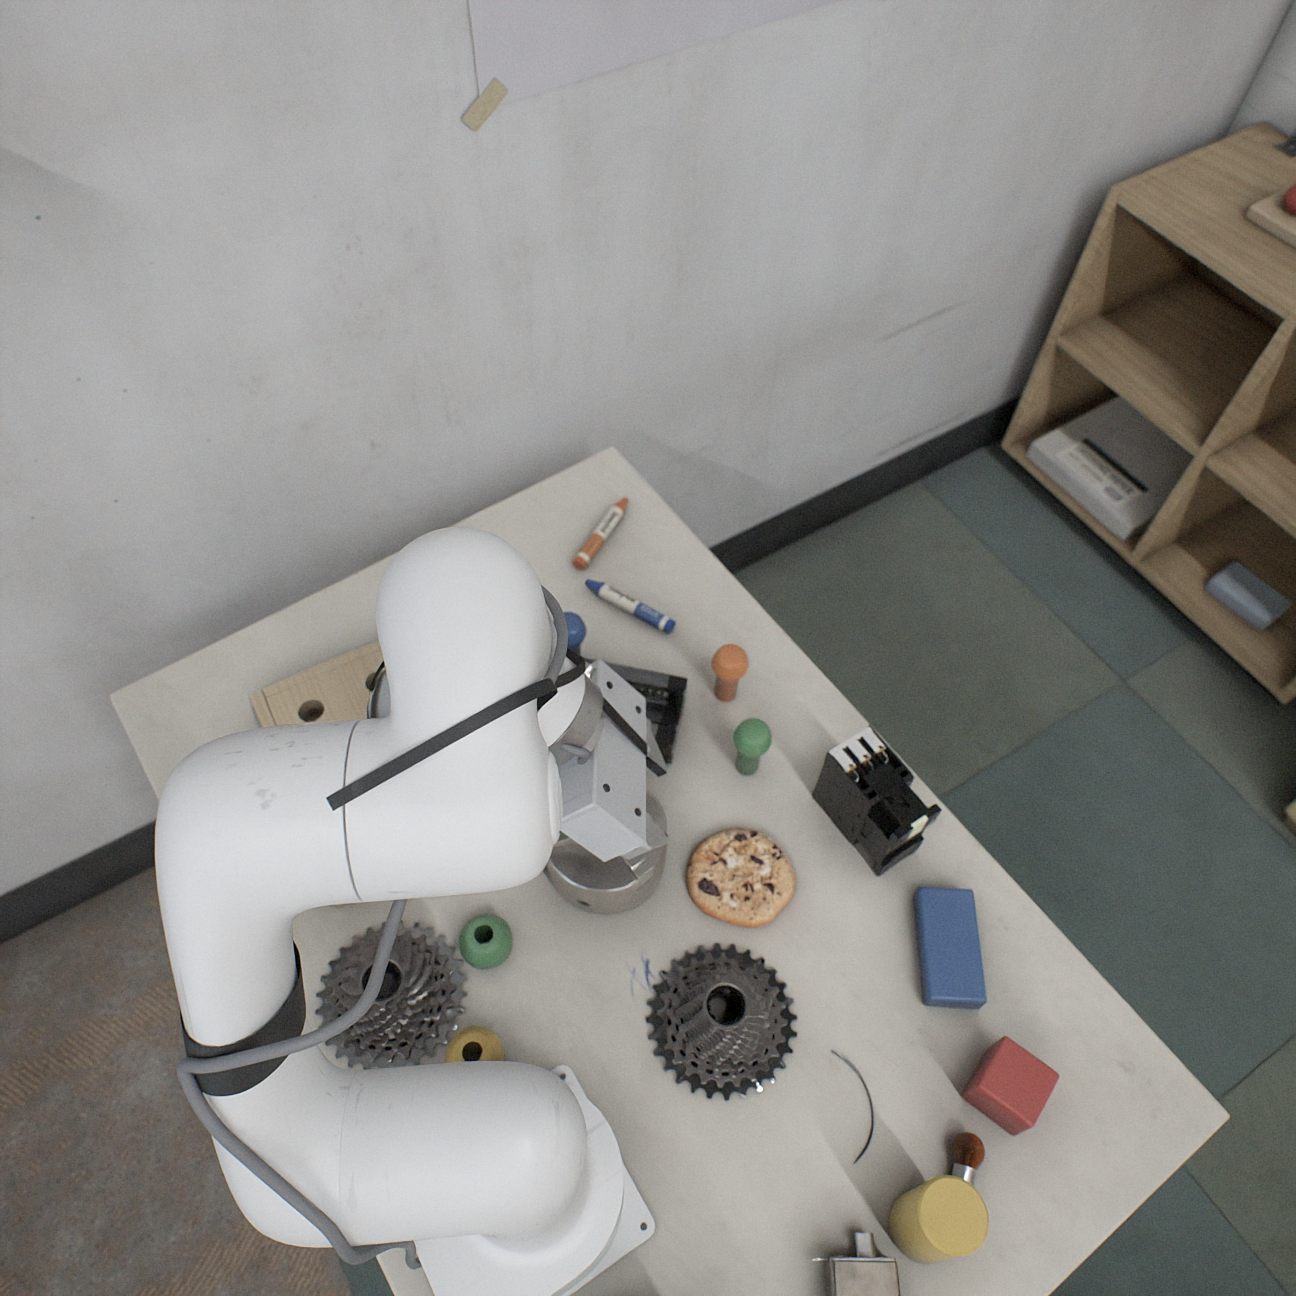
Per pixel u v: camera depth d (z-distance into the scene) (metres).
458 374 1.056
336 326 0.936
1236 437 1.429
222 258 0.831
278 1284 1.132
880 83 1.079
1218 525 1.662
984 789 1.470
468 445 1.138
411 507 1.161
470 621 0.448
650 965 0.832
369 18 0.759
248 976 0.456
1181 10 1.260
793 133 1.064
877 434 1.611
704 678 0.982
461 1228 0.507
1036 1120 0.732
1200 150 1.420
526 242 0.982
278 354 0.924
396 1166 0.498
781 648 1.002
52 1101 1.231
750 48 0.960
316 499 1.075
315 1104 0.507
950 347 1.540
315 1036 0.452
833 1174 0.750
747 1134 0.764
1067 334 1.559
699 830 0.897
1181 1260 1.153
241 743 0.446
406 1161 0.499
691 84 0.953
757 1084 0.780
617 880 0.813
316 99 0.781
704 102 0.976
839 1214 0.736
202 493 0.990
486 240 0.956
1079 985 0.828
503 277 0.997
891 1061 0.794
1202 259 1.306
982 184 1.297
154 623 1.078
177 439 0.931
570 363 1.132
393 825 0.427
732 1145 0.760
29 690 1.052
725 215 1.096
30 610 0.980
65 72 0.681
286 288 0.881
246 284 0.859
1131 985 1.320
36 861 1.256
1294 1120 1.235
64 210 0.742
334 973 0.821
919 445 1.710
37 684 1.052
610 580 1.045
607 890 0.809
